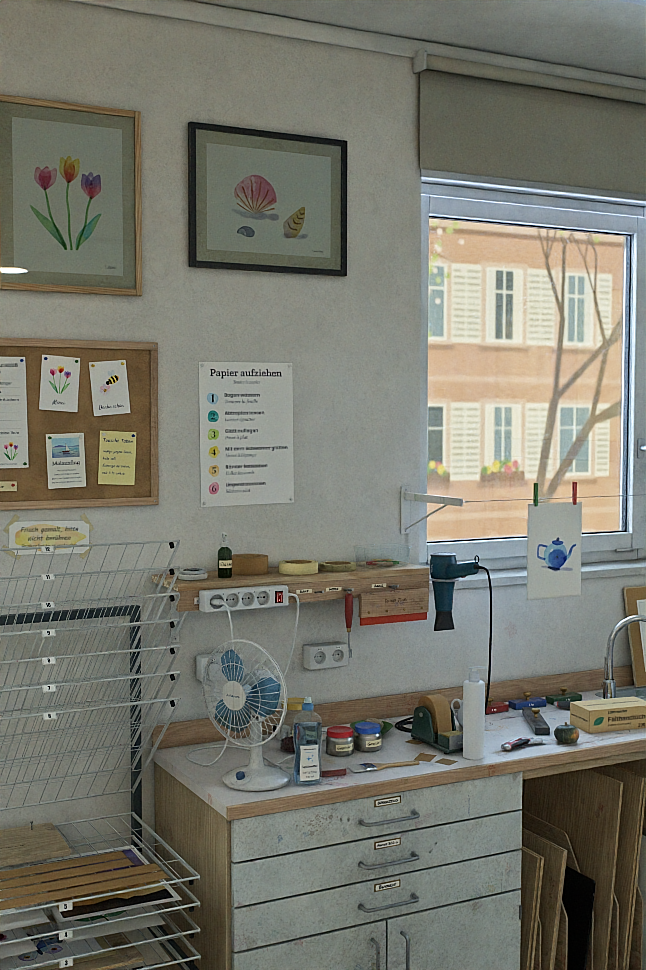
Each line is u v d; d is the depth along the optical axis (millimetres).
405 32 3570
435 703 3389
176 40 3298
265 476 3491
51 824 3139
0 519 3143
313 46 3492
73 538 3235
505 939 3278
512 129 3811
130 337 3281
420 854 3133
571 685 4028
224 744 3402
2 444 3124
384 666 3718
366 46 3551
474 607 3865
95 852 3156
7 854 2925
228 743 3412
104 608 3232
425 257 3844
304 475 3553
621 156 4024
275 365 3488
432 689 3806
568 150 3919
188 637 3408
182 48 3307
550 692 3988
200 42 3330
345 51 3542
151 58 3267
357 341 3612
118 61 3225
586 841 3629
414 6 3343
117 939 2910
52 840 3021
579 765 3394
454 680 3843
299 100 3481
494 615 3904
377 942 3053
